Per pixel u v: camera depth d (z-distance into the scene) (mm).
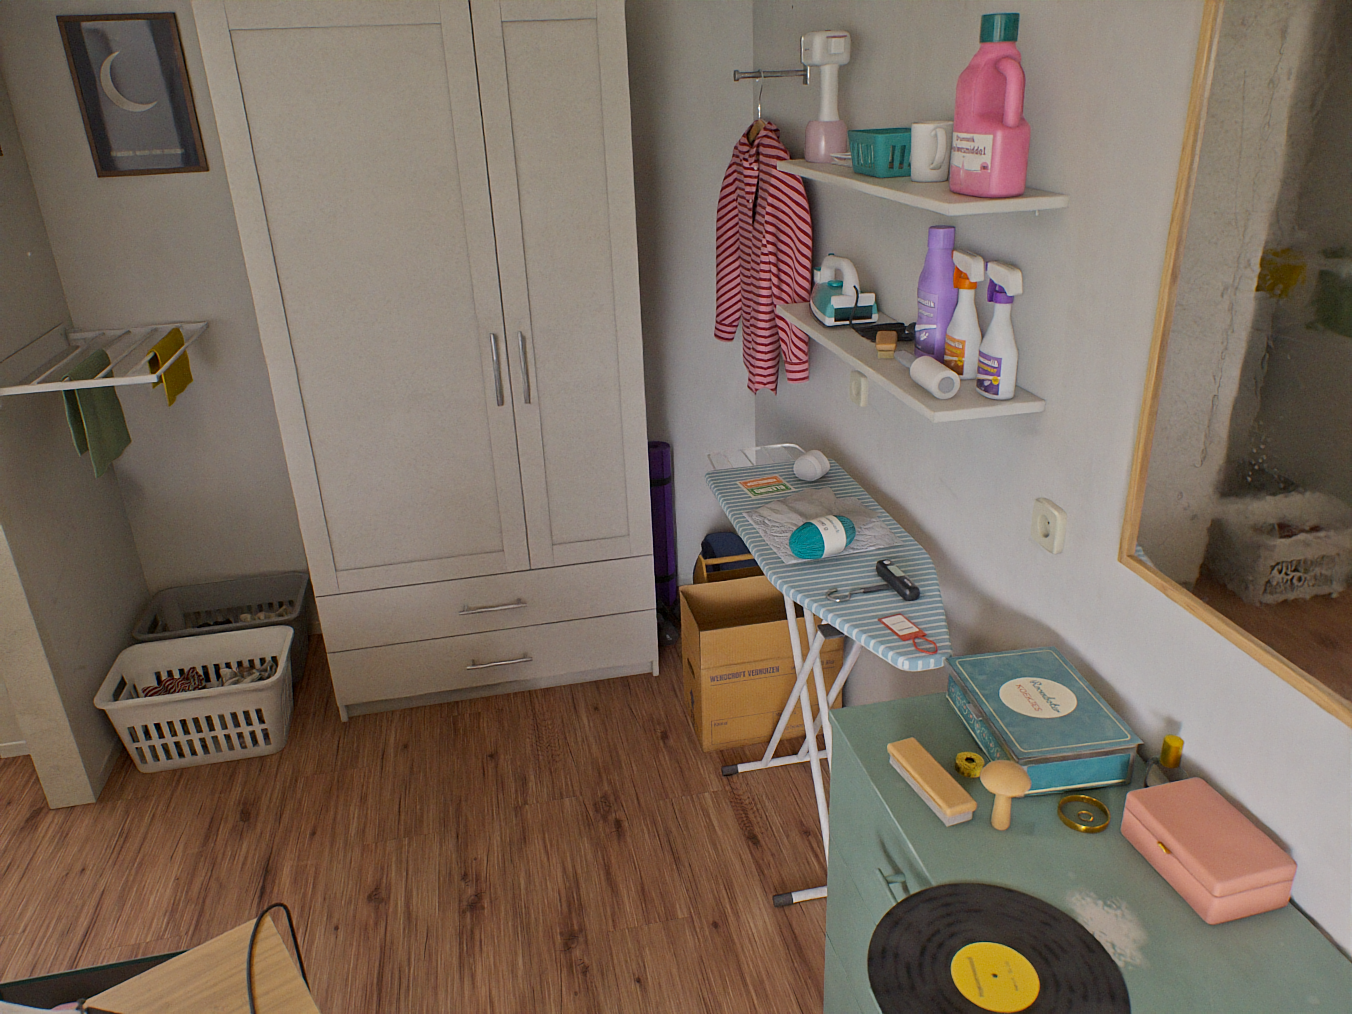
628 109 2554
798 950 2231
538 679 3207
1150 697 1541
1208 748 1424
